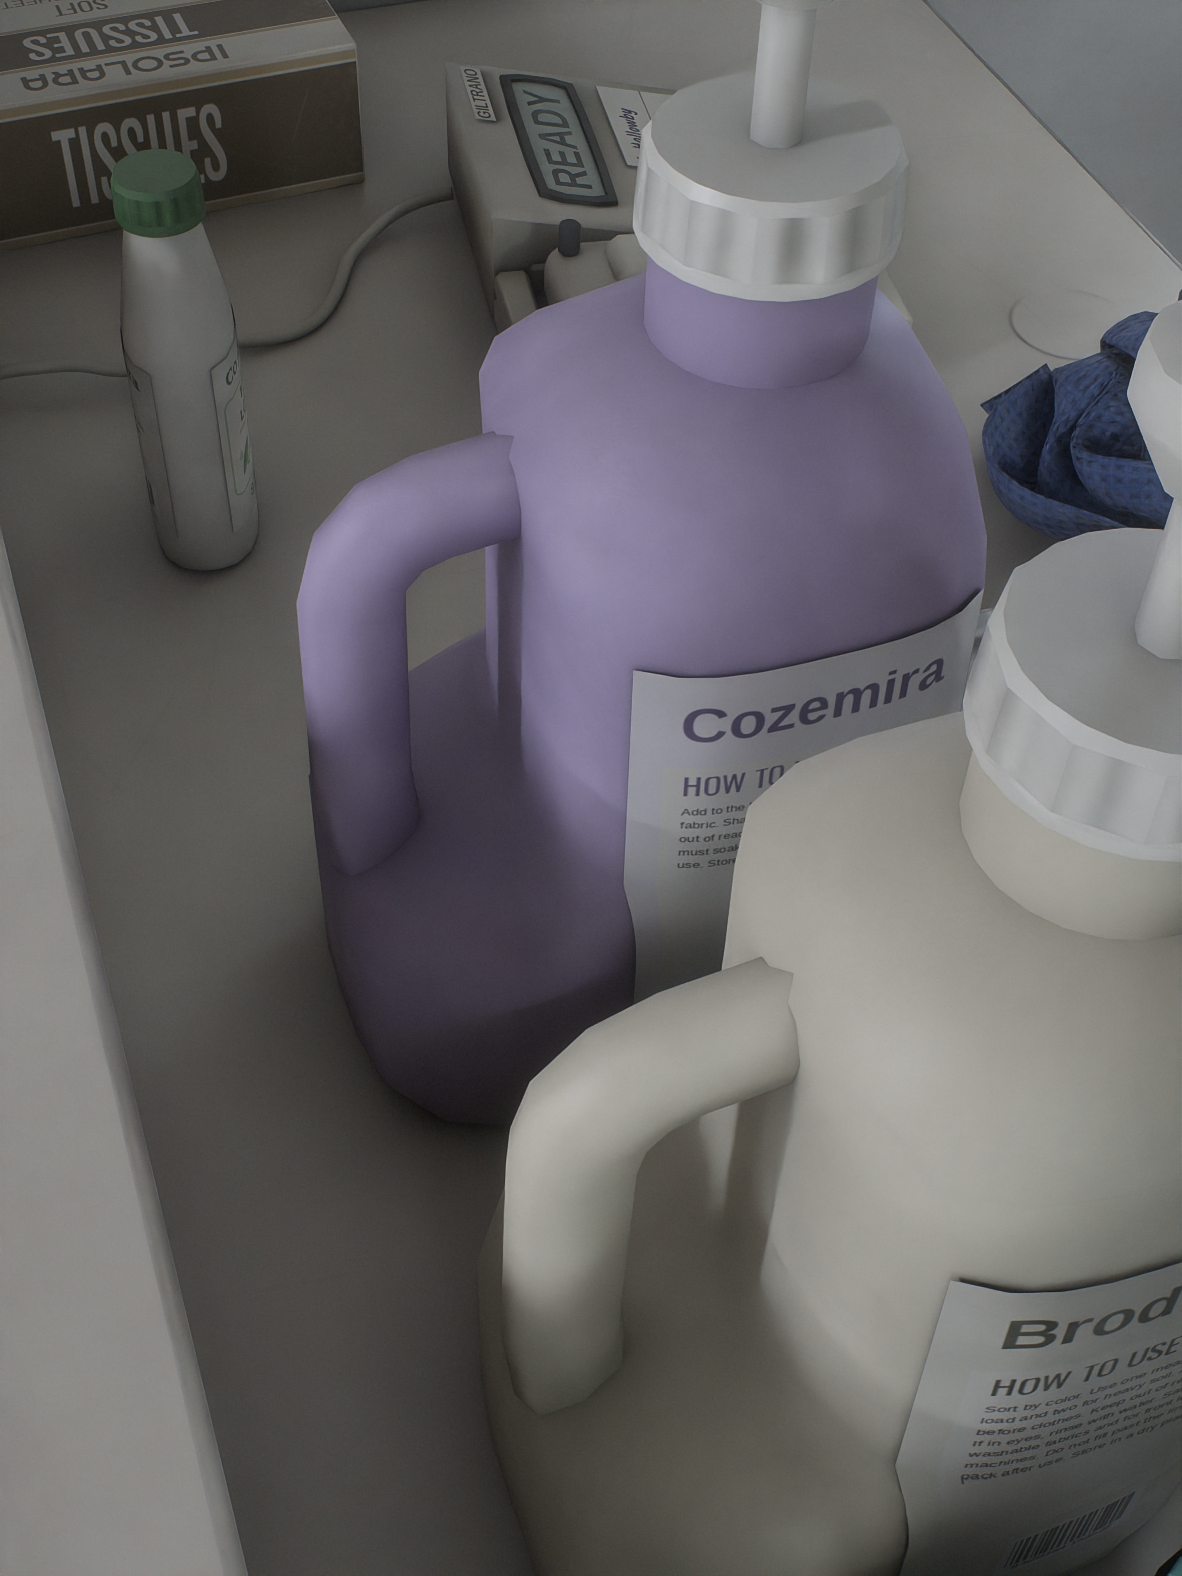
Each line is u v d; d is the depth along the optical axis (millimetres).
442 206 992
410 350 910
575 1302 440
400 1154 625
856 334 487
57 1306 399
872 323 506
